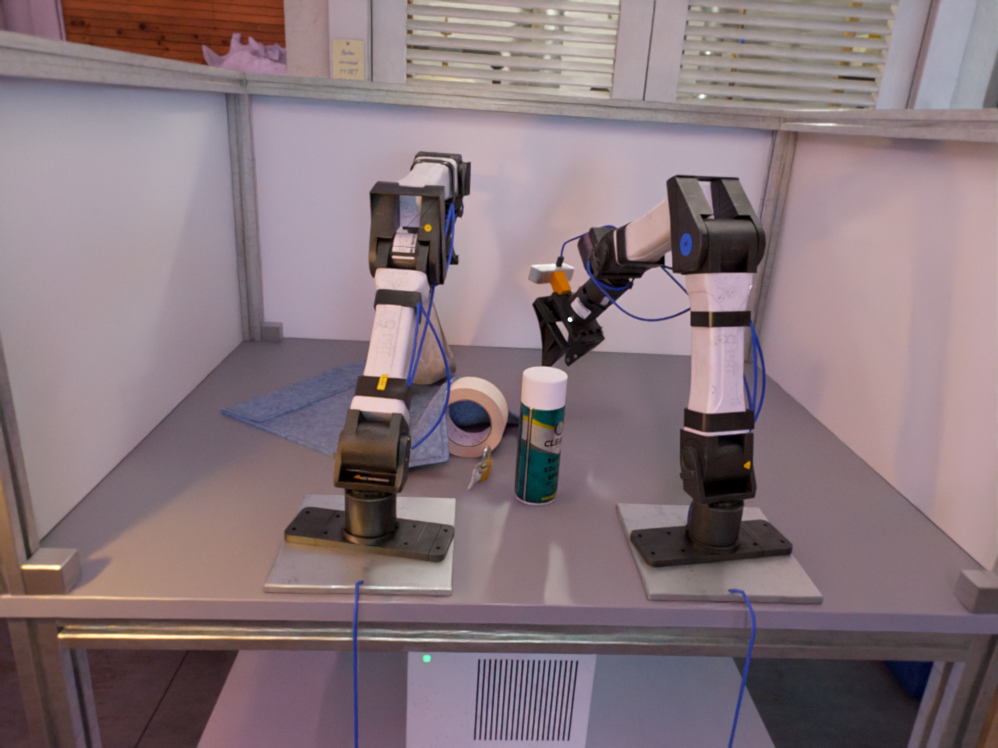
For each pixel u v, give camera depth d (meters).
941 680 0.943
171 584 0.815
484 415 1.222
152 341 1.166
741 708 1.609
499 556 0.906
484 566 0.884
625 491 1.086
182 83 1.144
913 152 1.142
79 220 0.935
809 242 1.473
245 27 2.966
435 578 0.838
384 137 1.543
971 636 0.882
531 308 1.688
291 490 1.026
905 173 1.161
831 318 1.372
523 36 1.687
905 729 1.902
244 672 1.616
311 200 1.580
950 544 1.004
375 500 0.861
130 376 1.094
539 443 0.995
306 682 1.599
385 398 0.883
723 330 0.874
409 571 0.848
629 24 1.687
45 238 0.862
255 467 1.083
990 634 0.896
